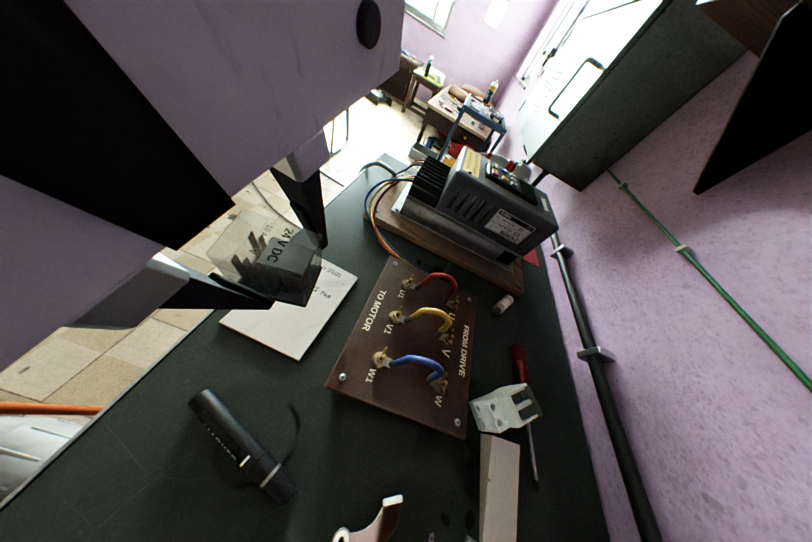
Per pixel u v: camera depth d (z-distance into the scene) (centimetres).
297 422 22.3
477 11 280.9
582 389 39.7
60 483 15.5
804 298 23.4
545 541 24.8
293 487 18.7
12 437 19.3
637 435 30.4
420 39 313.7
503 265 50.4
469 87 311.9
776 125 28.6
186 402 20.1
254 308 7.6
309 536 18.5
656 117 48.9
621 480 29.9
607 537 27.5
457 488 24.4
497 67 314.0
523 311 46.8
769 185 29.6
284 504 17.9
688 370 28.8
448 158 207.8
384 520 20.3
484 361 35.5
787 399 21.8
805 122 27.8
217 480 18.3
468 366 31.2
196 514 16.9
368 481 21.9
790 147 29.4
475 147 243.5
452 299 37.5
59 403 62.8
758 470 21.5
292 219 133.0
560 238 63.7
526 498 26.5
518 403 27.0
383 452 23.7
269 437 20.9
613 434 30.0
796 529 18.8
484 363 35.3
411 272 37.4
